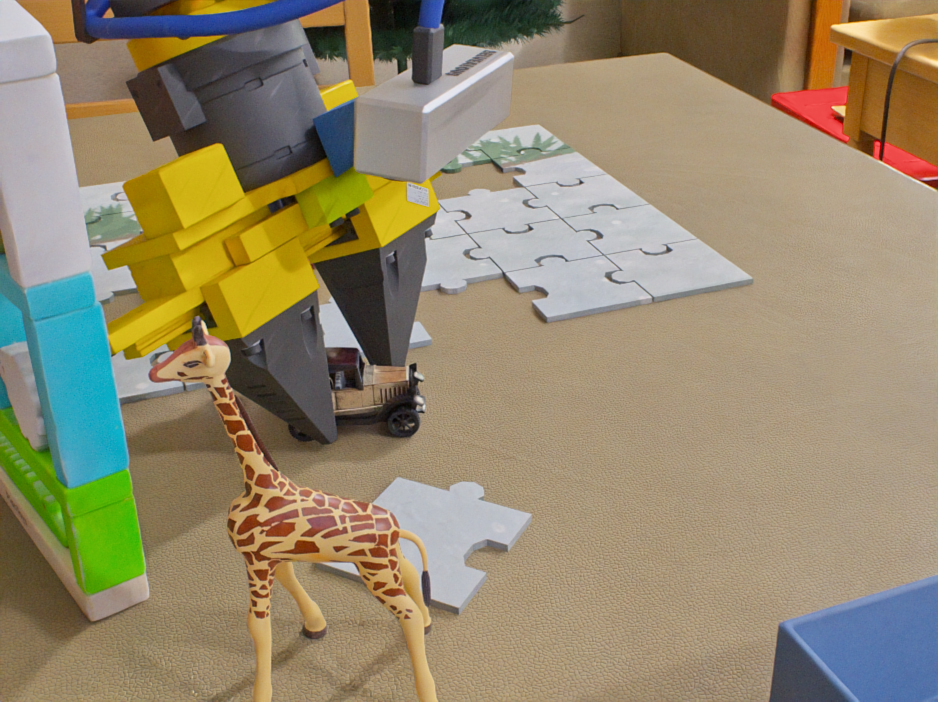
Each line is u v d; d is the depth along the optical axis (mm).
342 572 389
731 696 337
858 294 568
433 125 366
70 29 1287
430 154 369
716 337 533
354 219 452
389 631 366
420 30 375
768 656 351
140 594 379
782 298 567
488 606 375
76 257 324
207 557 401
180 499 432
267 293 402
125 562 371
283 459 454
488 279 595
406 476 441
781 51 2383
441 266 604
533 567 391
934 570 384
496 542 400
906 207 666
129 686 348
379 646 360
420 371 513
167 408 490
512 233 644
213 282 390
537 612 371
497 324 551
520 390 495
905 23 1612
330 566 390
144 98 400
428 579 321
